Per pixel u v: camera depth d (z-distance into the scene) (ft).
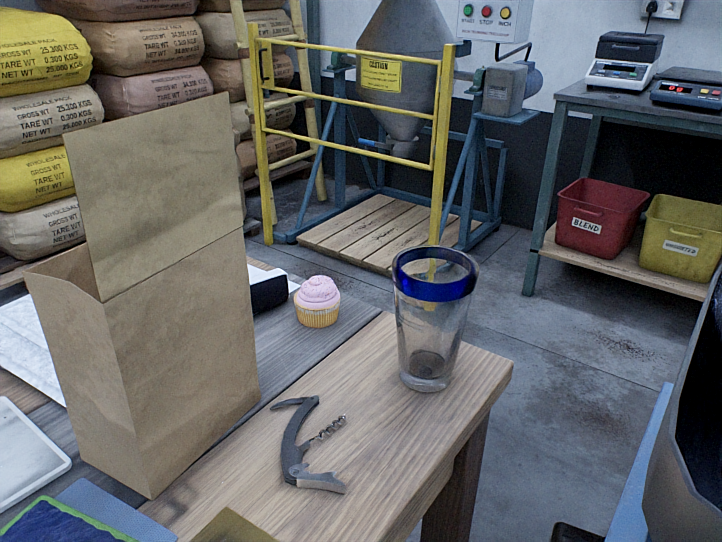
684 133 7.708
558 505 4.789
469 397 2.080
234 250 1.700
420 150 10.221
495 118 7.212
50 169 7.299
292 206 10.278
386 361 2.254
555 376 6.258
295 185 11.200
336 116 8.988
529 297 7.694
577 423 5.634
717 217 7.007
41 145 7.262
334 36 10.311
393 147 8.381
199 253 1.569
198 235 1.547
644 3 7.283
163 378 1.574
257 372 2.180
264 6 9.582
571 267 8.458
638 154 8.147
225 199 1.607
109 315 1.347
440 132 6.358
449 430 1.934
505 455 5.257
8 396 2.039
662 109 5.859
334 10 10.095
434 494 2.243
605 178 8.546
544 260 8.636
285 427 1.932
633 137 8.096
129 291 1.381
